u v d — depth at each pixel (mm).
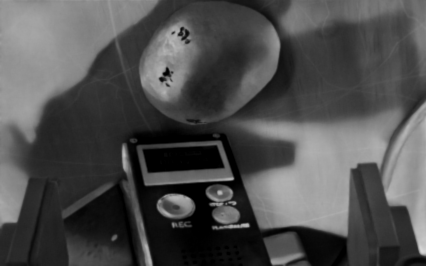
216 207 342
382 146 406
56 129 367
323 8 358
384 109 394
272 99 379
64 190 386
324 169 407
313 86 379
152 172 355
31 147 370
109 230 363
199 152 366
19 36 340
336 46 370
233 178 355
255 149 393
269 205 413
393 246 227
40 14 336
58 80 354
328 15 361
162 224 332
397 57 379
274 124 387
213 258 321
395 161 405
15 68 347
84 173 383
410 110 397
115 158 381
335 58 373
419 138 408
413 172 419
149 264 323
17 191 382
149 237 327
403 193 426
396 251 227
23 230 240
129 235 356
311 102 384
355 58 375
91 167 382
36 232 241
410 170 418
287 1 353
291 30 361
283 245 412
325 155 403
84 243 367
